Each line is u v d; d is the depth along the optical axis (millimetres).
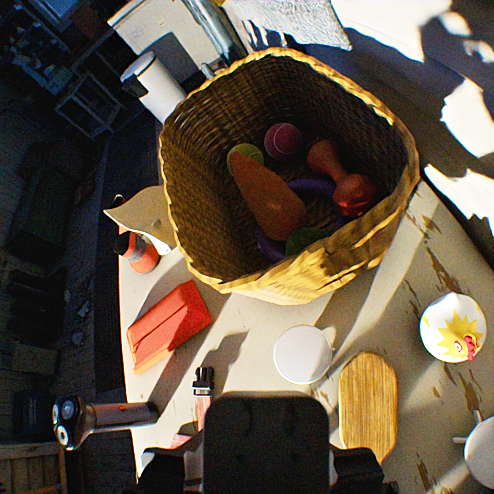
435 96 220
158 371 407
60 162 2438
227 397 89
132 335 445
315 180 378
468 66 154
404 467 205
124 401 1170
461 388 213
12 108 2476
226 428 83
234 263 344
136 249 445
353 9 251
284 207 320
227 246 363
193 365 383
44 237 1965
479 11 117
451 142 240
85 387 1340
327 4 120
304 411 85
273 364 329
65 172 2485
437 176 305
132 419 323
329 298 332
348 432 227
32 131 2686
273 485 73
